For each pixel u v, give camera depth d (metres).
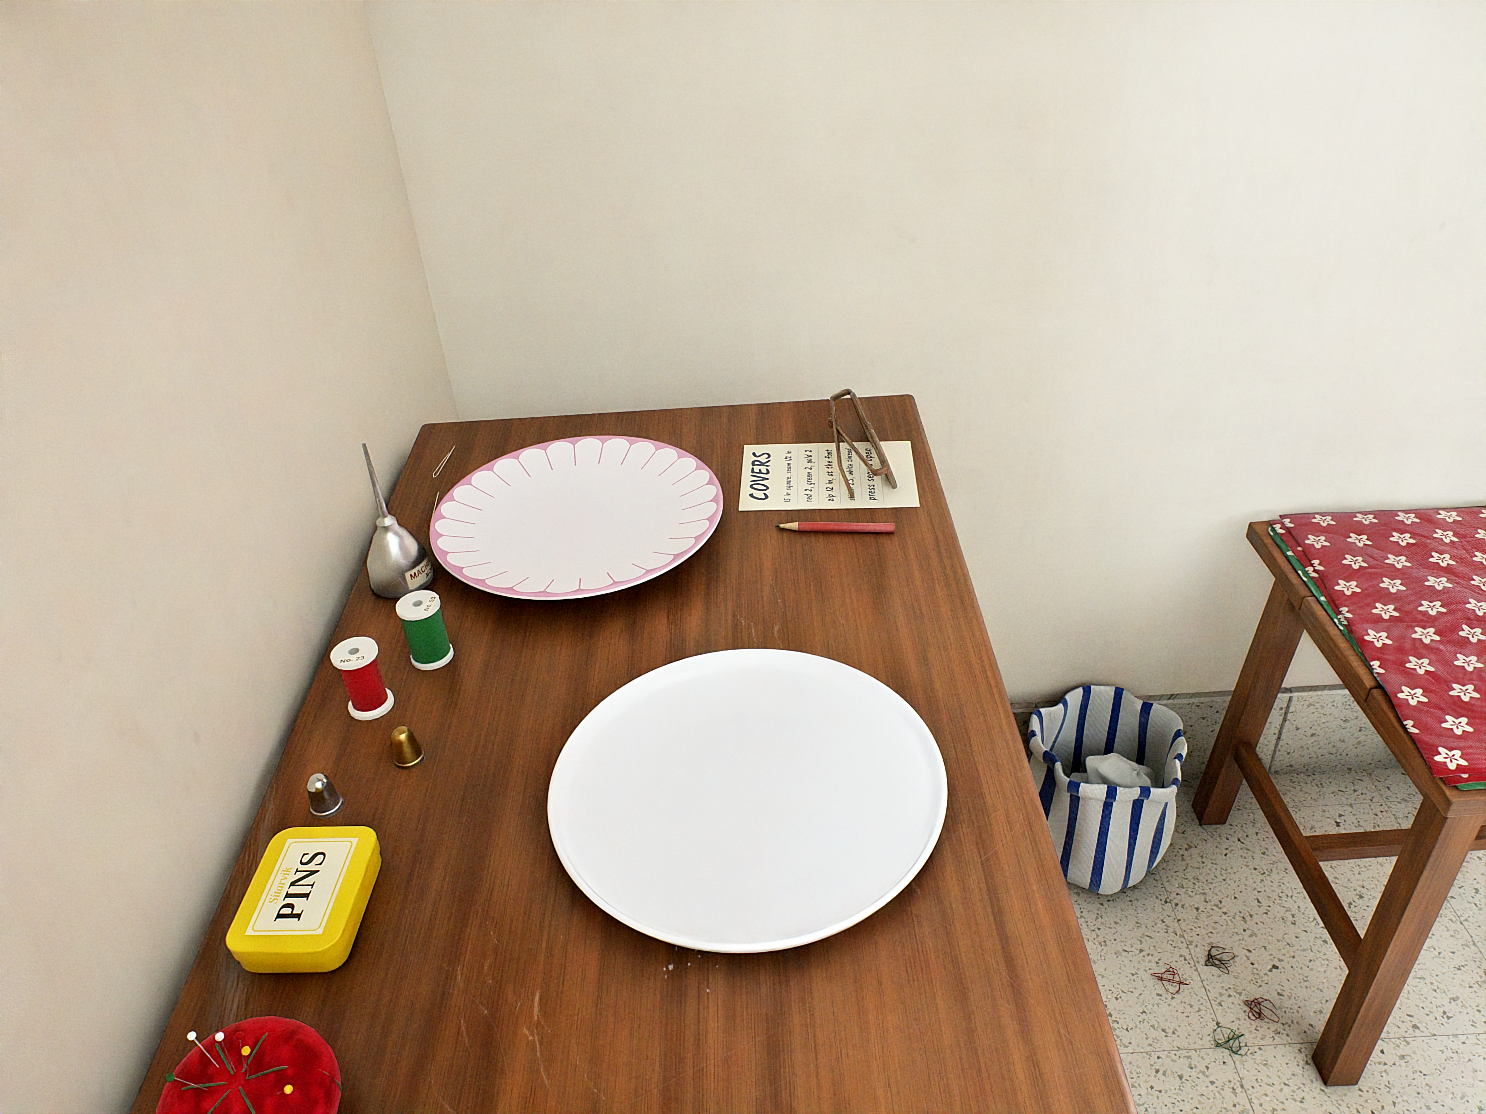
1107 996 1.320
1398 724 1.015
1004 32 1.023
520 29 1.011
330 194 0.887
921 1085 0.501
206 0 0.695
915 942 0.561
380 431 0.973
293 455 0.786
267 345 0.754
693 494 0.873
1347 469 1.304
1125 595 1.402
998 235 1.133
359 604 0.813
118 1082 0.537
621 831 0.617
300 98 0.837
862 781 0.639
